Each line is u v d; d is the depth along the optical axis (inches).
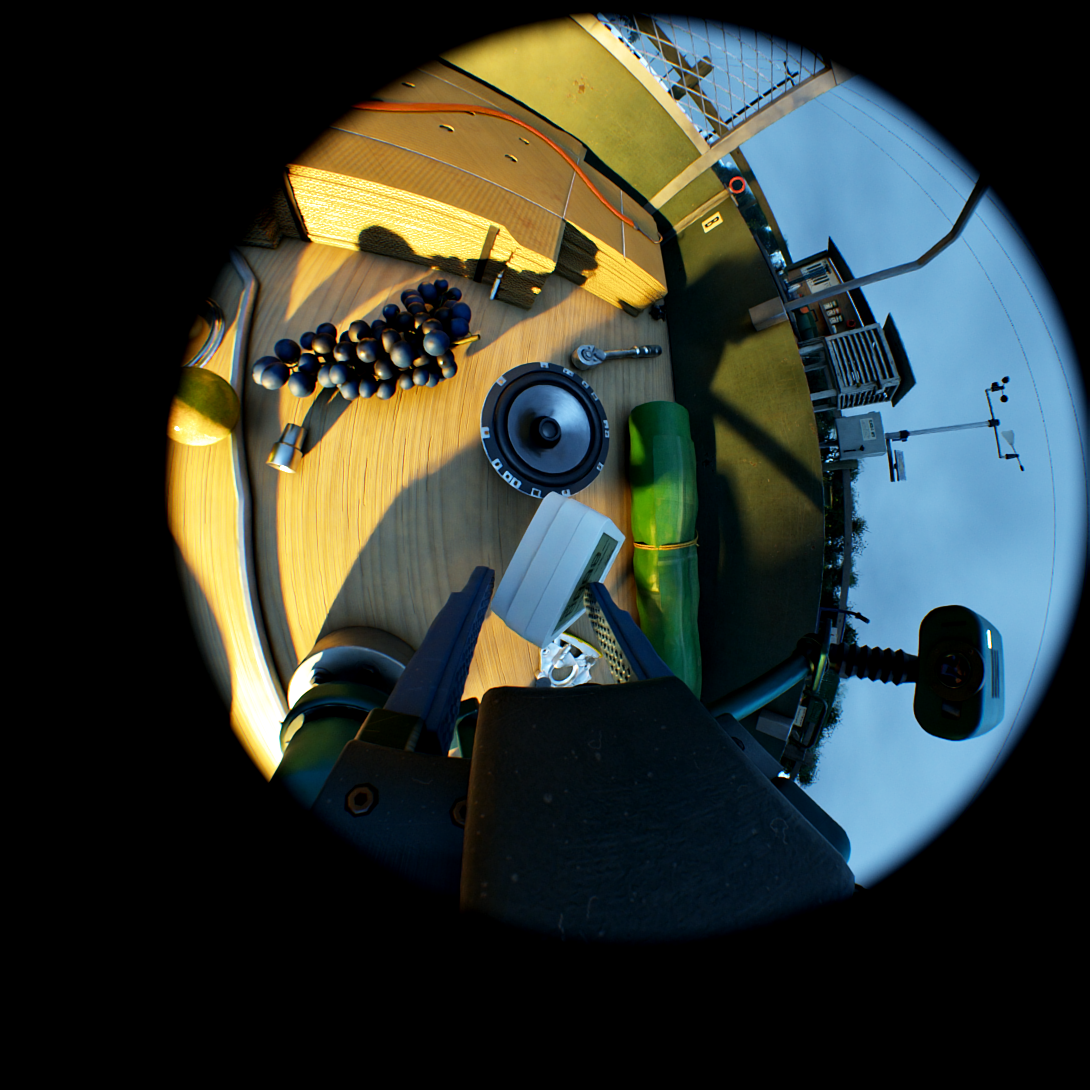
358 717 2.70
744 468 16.50
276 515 3.45
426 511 8.17
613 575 15.20
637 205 14.43
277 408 3.41
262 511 3.01
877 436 40.88
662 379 20.68
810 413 12.74
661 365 20.80
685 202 16.92
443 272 8.00
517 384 8.97
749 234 14.17
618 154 11.49
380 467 6.82
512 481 8.89
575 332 14.29
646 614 14.05
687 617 13.89
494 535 10.31
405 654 5.89
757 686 5.84
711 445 18.69
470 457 9.75
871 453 42.29
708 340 18.65
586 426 11.72
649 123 8.37
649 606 13.78
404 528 7.41
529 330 11.95
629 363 17.78
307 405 4.38
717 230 16.61
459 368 9.29
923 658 2.84
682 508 13.72
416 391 7.88
